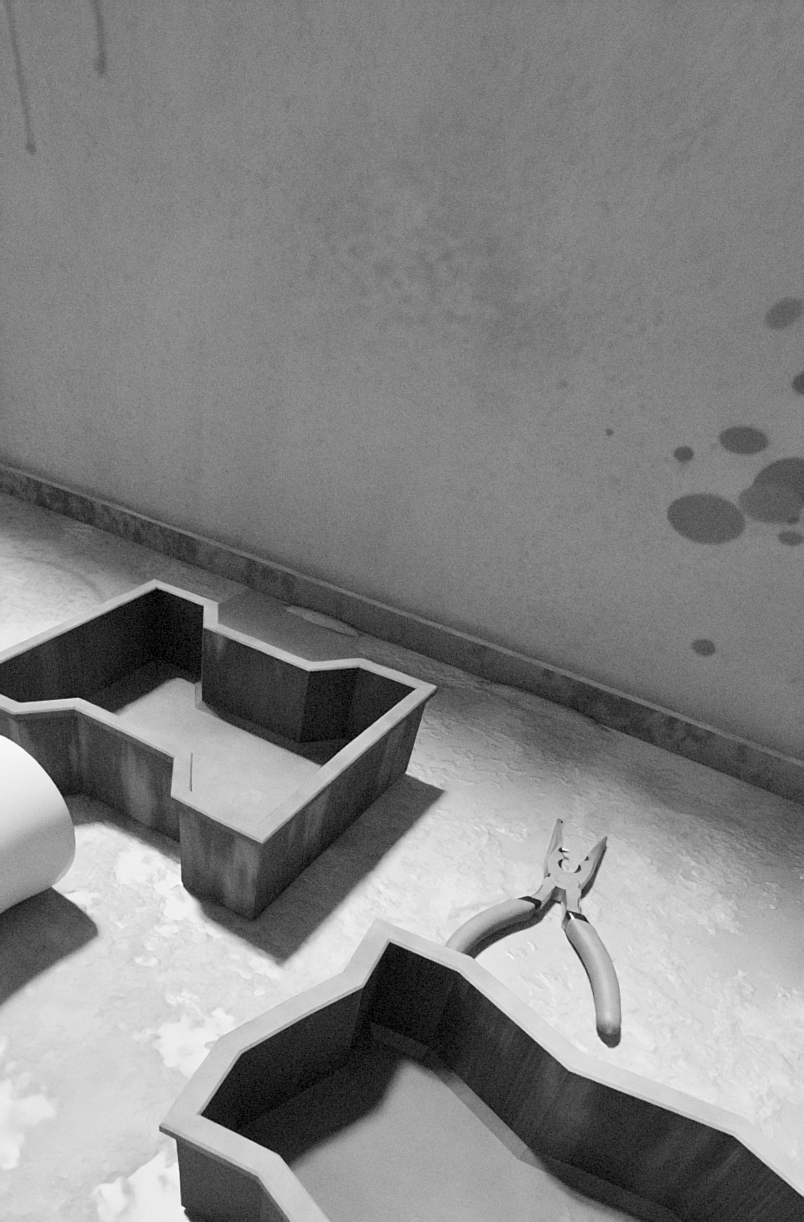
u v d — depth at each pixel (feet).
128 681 1.988
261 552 2.608
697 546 1.879
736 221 1.606
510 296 1.849
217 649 1.823
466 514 2.162
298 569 2.558
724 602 1.904
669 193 1.638
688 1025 1.370
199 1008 1.331
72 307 2.559
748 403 1.699
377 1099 1.209
